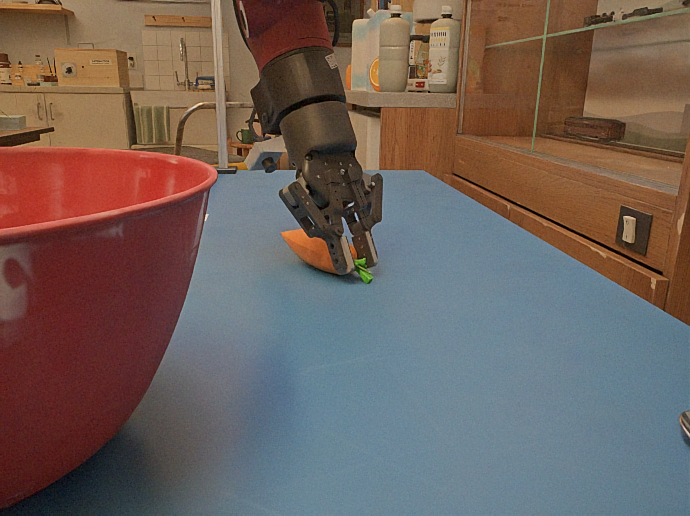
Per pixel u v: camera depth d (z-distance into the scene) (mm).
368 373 409
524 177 1126
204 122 3754
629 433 342
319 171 586
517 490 292
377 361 427
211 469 304
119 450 318
